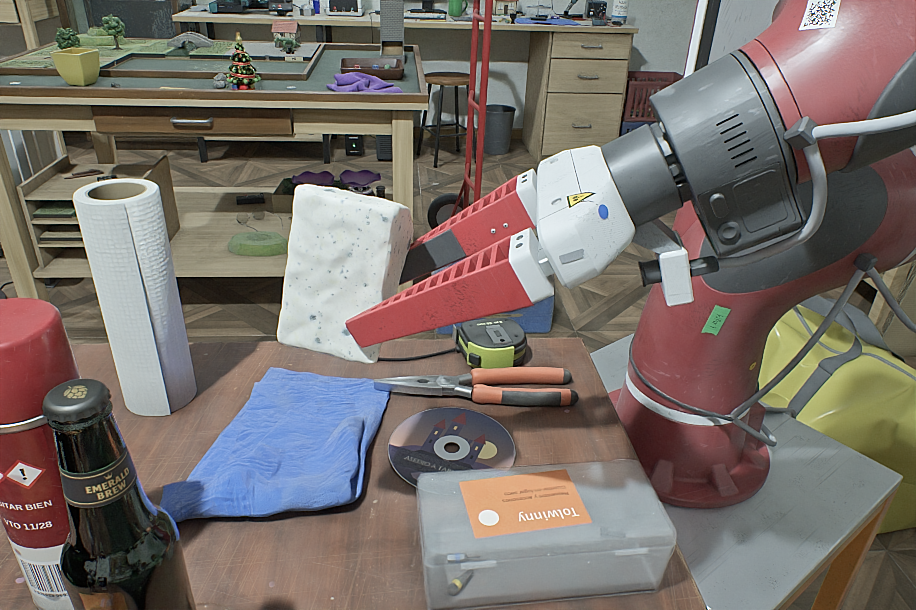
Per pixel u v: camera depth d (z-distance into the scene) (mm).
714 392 676
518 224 468
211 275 2111
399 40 2441
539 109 3857
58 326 400
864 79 328
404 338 2214
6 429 390
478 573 514
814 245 541
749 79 347
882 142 342
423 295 392
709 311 613
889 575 1440
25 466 405
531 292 364
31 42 3421
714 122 351
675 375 679
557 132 3833
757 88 344
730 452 726
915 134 341
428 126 3958
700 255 603
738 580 629
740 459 755
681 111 360
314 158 3910
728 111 349
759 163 353
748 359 655
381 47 2448
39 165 2515
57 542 438
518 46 4157
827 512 709
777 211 373
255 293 2450
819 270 557
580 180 385
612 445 649
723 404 687
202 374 729
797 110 338
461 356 777
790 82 338
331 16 3569
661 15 4134
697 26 494
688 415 697
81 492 323
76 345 770
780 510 709
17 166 2512
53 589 456
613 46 3627
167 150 3950
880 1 320
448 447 638
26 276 2054
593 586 507
